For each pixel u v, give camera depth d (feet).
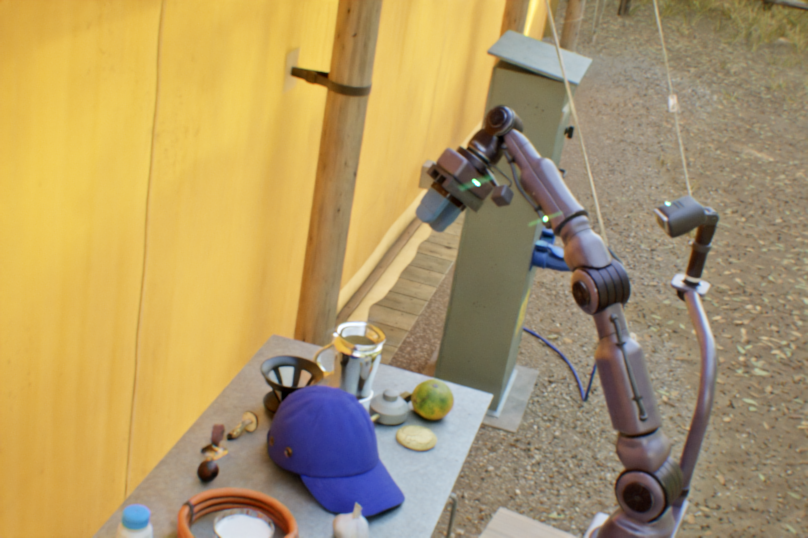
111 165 7.398
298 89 10.618
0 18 5.853
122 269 7.932
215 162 9.119
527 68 11.169
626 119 23.625
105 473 8.526
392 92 14.034
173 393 9.510
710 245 6.972
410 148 15.899
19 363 6.918
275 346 7.979
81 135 6.945
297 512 6.387
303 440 6.496
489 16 19.160
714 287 16.603
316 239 10.576
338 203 10.420
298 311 10.968
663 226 6.853
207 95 8.633
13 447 7.104
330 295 10.800
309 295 10.791
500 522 7.182
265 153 10.204
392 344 13.694
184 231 8.858
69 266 7.208
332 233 10.530
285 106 10.395
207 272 9.582
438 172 6.114
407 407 7.367
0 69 5.966
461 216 17.603
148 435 9.184
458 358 12.519
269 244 10.960
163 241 8.501
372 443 6.588
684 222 6.788
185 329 9.413
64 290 7.224
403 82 14.477
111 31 6.971
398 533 6.356
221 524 5.525
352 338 7.447
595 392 13.368
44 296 7.007
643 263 17.050
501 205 5.921
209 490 6.188
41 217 6.742
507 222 11.835
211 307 9.898
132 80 7.382
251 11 9.069
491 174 6.028
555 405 12.986
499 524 7.163
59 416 7.582
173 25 7.765
